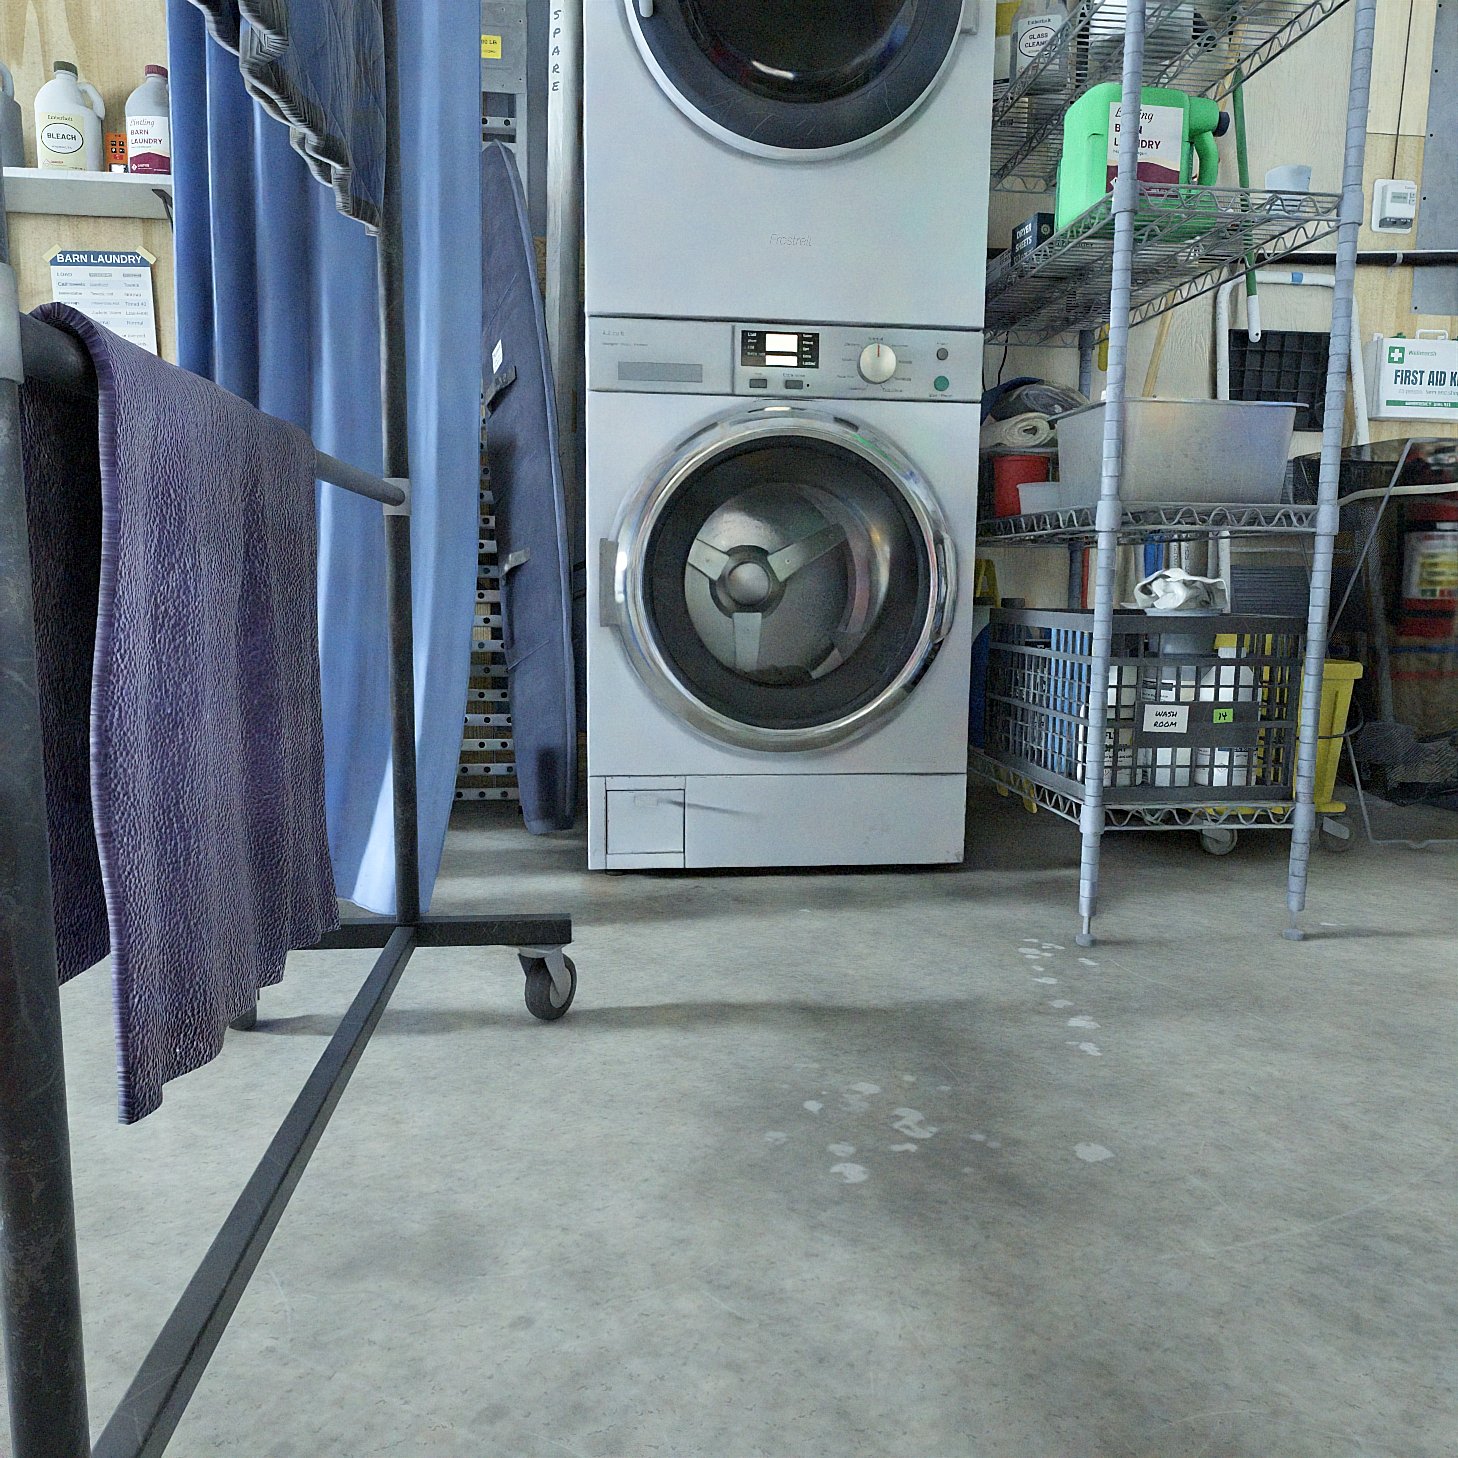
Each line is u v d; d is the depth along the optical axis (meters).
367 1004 1.088
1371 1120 1.162
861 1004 1.465
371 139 1.018
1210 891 2.029
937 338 1.985
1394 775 2.481
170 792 0.547
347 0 0.958
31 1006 0.436
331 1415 0.736
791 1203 0.993
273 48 0.705
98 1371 0.774
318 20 0.812
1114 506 1.623
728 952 1.664
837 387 1.976
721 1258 0.911
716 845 2.061
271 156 1.665
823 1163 1.062
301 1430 0.722
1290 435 1.711
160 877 0.544
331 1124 1.127
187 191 1.668
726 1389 0.764
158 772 0.540
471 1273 0.888
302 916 0.802
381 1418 0.734
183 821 0.555
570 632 2.210
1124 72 1.560
